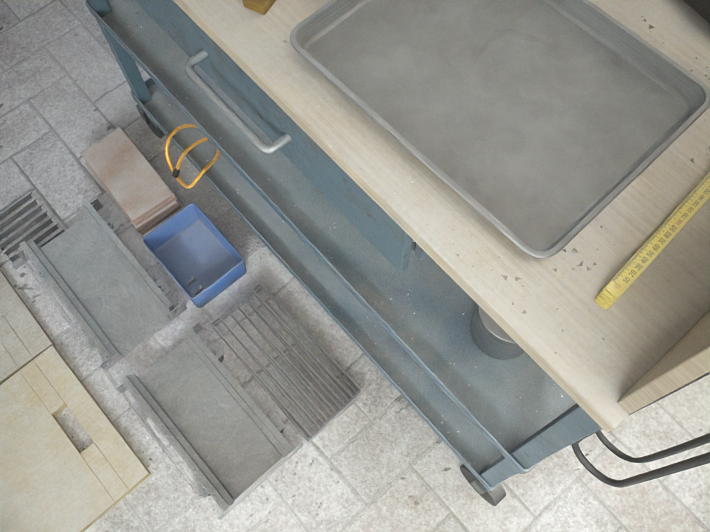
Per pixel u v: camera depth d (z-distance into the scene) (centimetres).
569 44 82.9
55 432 147.2
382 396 151.5
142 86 161.2
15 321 157.0
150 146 177.0
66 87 184.5
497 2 85.5
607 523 140.9
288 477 145.1
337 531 140.9
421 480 144.6
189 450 141.0
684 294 70.9
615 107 79.3
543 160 76.7
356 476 145.1
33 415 148.7
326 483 144.6
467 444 134.3
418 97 80.2
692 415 149.2
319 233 120.1
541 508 142.2
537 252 69.6
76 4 195.5
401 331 113.0
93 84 184.8
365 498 143.3
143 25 138.3
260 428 142.6
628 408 65.3
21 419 148.4
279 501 143.3
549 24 84.1
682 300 70.6
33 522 140.3
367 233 89.2
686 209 70.9
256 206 154.9
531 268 72.2
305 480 144.9
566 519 141.3
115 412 150.8
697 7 82.6
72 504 141.6
